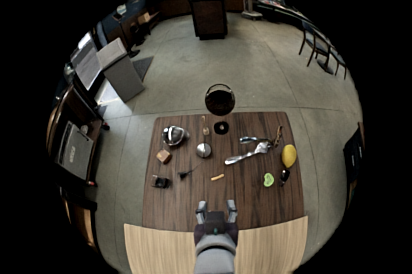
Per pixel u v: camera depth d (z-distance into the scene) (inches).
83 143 47.71
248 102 63.64
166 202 20.43
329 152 48.59
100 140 63.88
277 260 13.86
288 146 19.95
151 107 68.44
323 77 69.03
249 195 19.71
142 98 72.23
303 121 56.65
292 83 67.16
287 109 60.15
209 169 22.08
